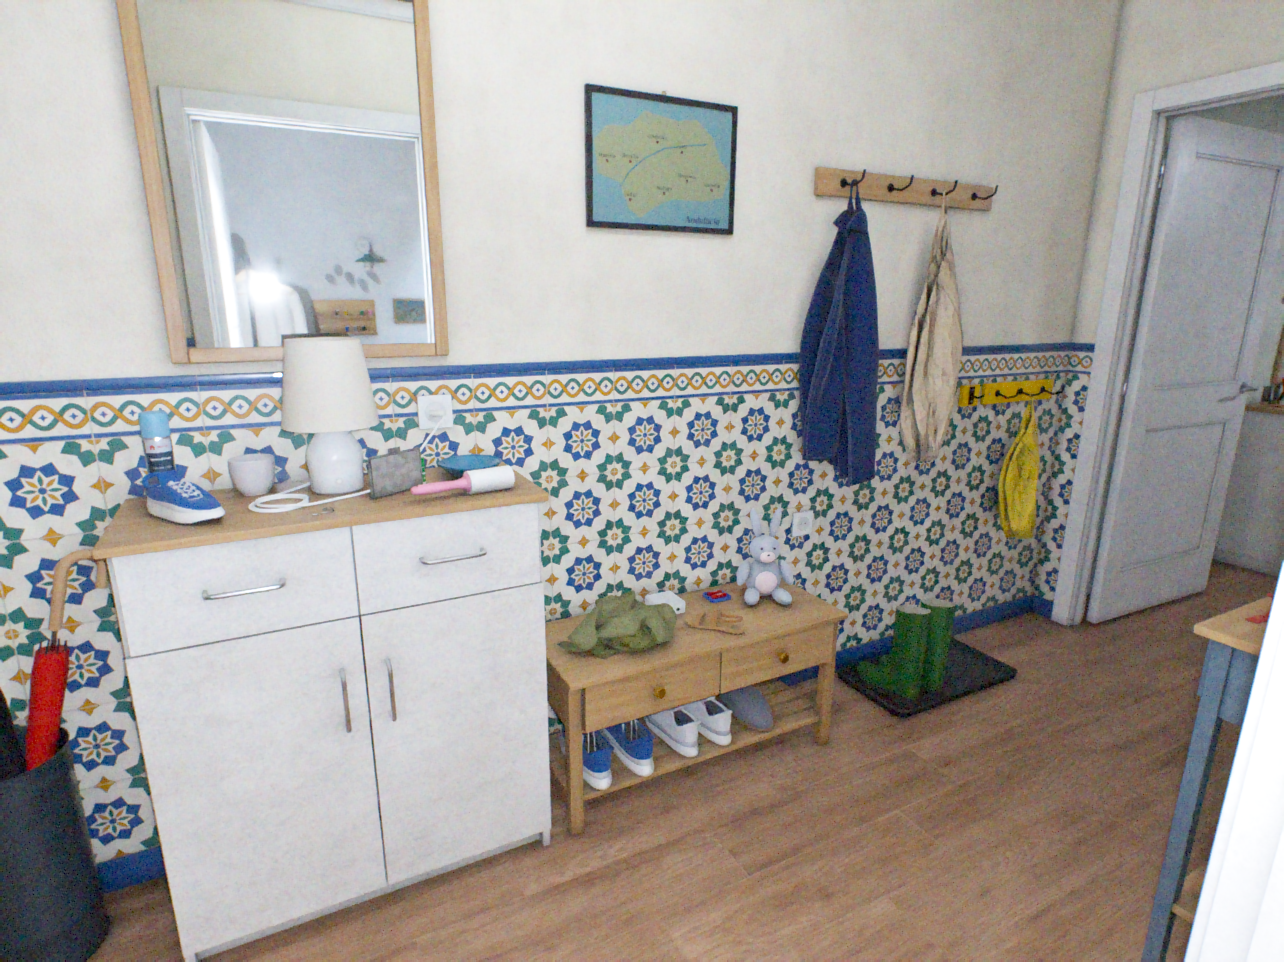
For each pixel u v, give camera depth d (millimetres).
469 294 1767
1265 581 3591
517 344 1852
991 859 1796
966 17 2303
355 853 1569
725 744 2077
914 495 2698
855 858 1797
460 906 1648
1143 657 2819
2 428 1404
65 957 1466
